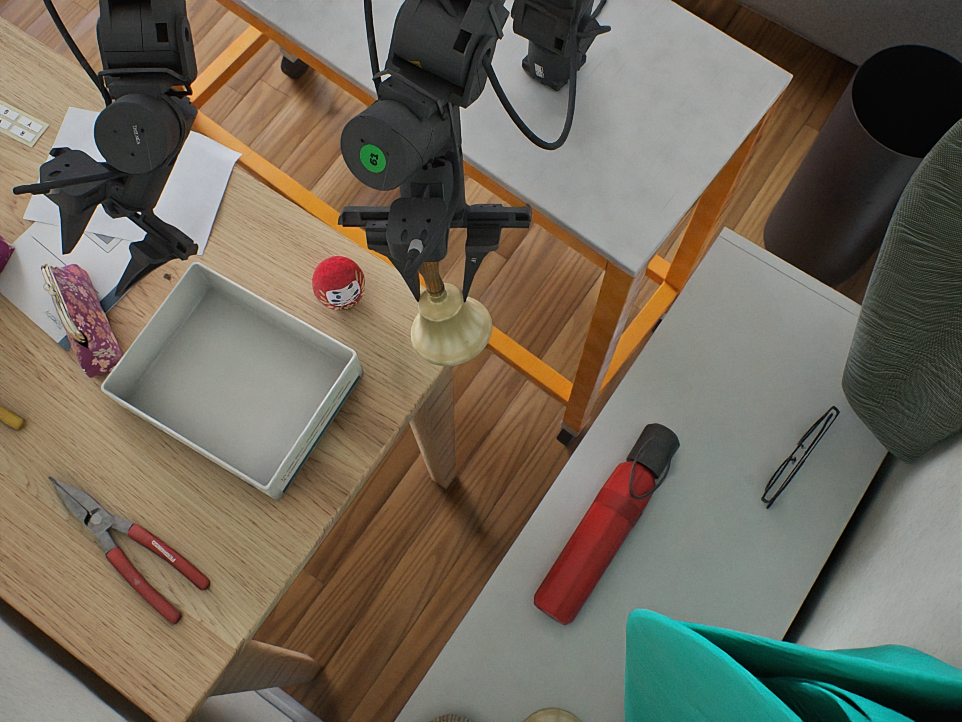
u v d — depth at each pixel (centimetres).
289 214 106.1
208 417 98.3
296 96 199.7
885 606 85.6
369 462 96.9
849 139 145.0
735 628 104.7
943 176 74.2
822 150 154.4
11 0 208.4
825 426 109.8
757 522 108.4
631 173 104.9
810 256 174.1
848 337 115.4
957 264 79.7
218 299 102.6
